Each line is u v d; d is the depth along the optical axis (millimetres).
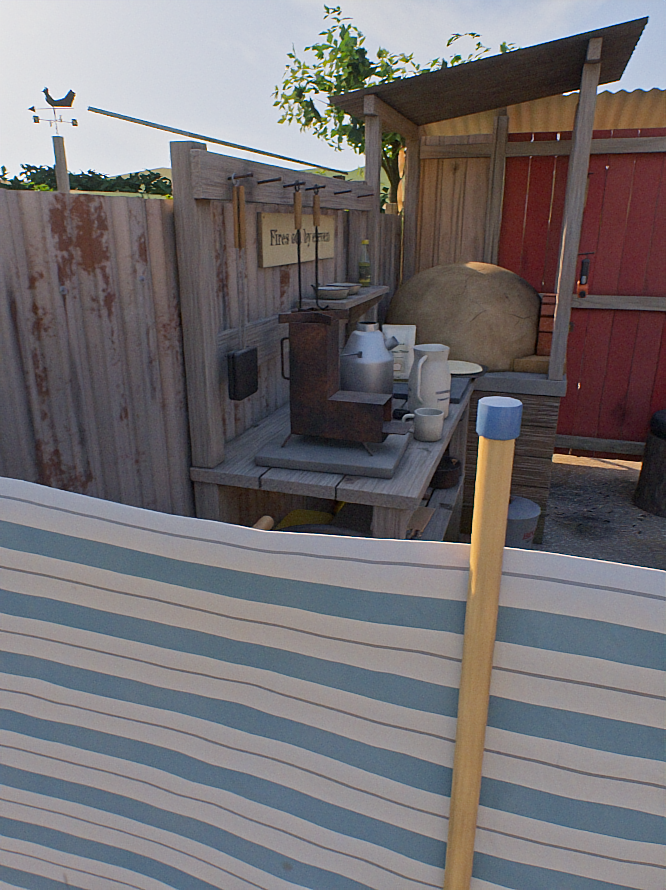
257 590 594
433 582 536
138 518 599
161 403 1561
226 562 589
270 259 1983
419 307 3003
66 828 839
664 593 484
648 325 3567
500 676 550
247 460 1702
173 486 1642
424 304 2992
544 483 2945
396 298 3202
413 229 3626
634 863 577
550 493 3623
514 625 531
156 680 704
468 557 522
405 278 3724
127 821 800
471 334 2899
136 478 1493
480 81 2726
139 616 672
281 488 1582
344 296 2256
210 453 1627
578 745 551
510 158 3527
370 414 1632
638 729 531
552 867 601
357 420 1649
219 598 617
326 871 698
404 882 659
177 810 763
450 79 2622
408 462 1688
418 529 2394
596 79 2408
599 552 2972
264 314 2024
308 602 582
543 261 3635
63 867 863
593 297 3574
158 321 1505
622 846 572
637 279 3514
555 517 3327
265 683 656
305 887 714
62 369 1188
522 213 3592
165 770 752
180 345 1570
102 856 836
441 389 2009
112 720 752
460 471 2908
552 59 2557
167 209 1458
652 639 499
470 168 3605
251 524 2096
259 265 1942
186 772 739
